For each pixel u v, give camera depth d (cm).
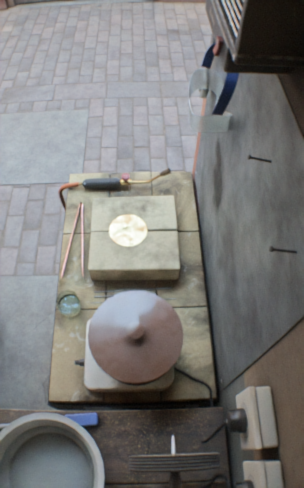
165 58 289.8
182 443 71.7
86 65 284.7
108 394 82.6
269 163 49.0
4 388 157.6
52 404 83.1
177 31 314.2
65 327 91.0
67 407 88.8
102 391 80.5
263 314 52.8
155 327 71.7
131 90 266.3
